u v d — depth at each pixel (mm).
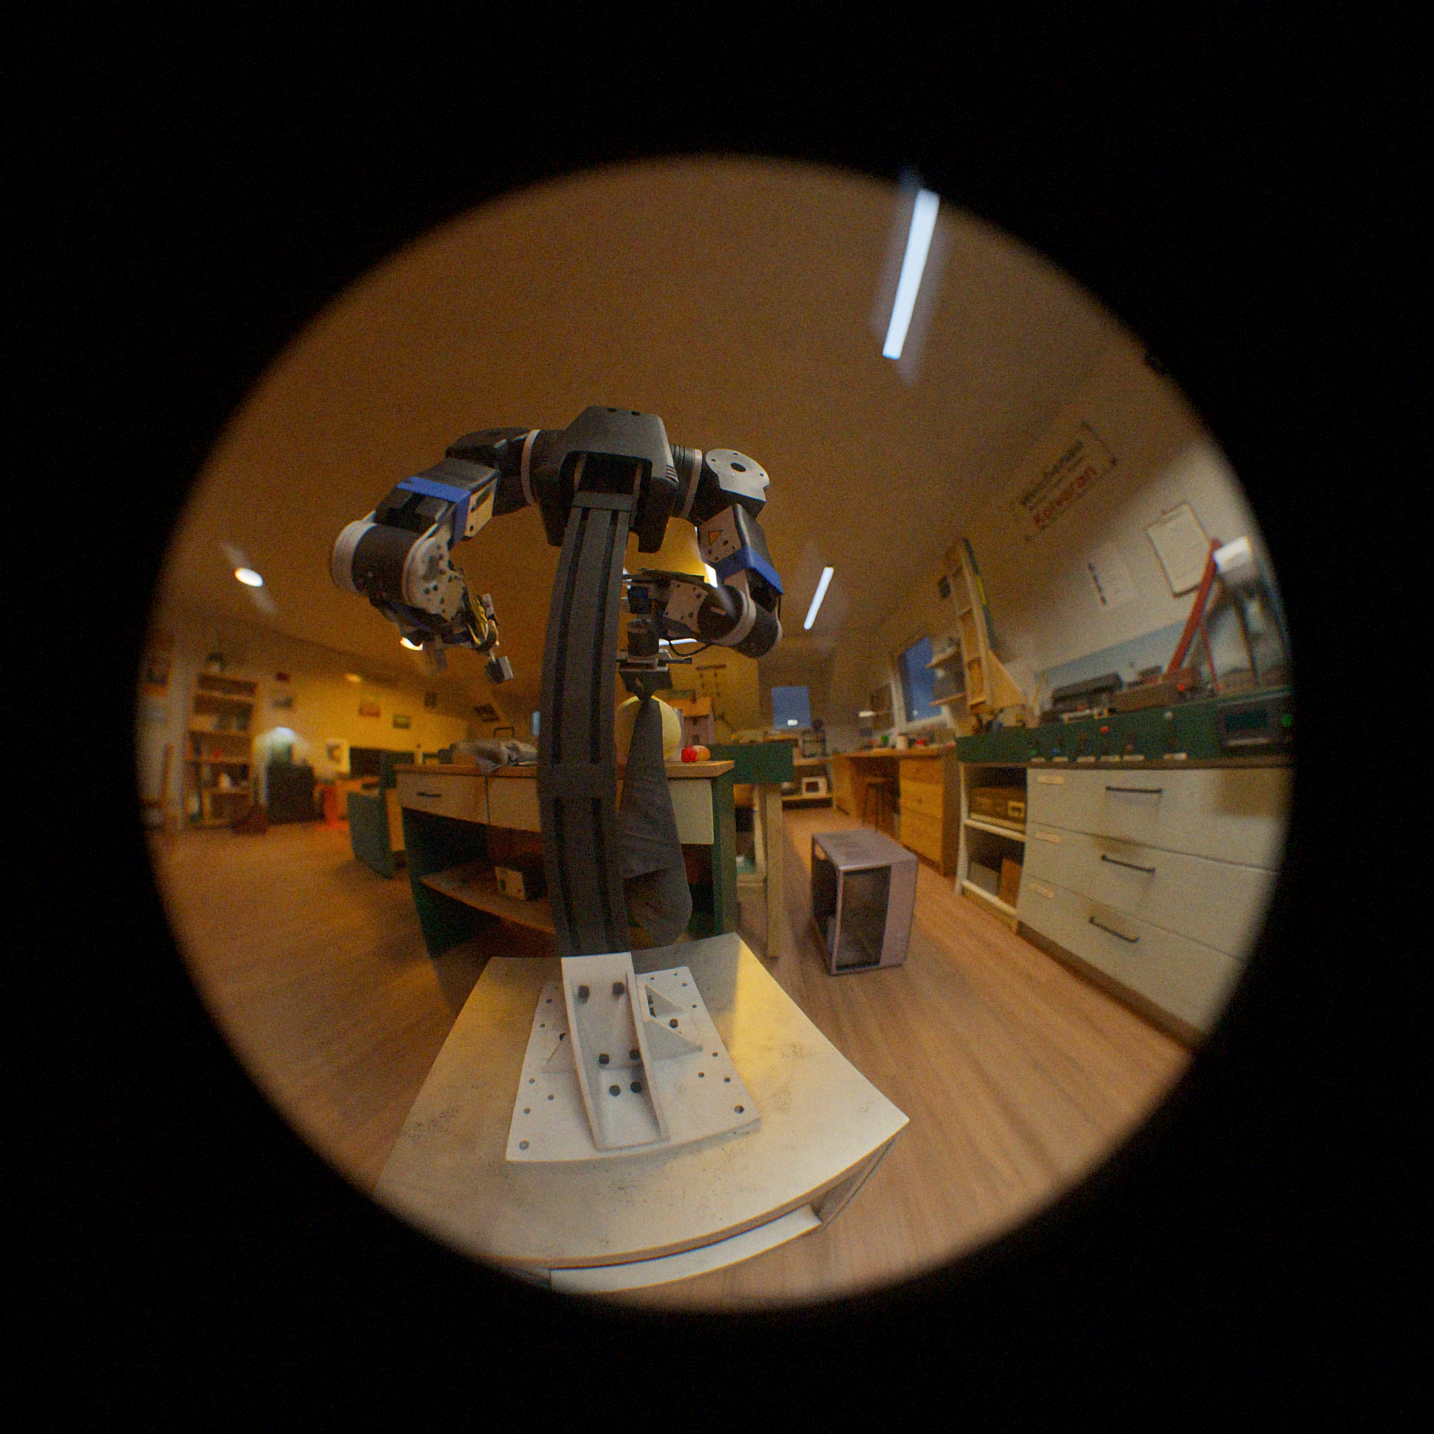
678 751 786
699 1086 152
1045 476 589
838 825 2825
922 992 555
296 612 1012
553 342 406
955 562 1025
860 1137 82
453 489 131
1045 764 621
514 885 695
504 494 215
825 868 1170
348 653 2123
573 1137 82
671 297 324
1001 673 821
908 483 1125
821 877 1167
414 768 628
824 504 1418
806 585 2388
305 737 1543
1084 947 313
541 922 595
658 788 480
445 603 181
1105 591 520
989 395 443
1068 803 502
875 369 540
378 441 425
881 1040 434
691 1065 177
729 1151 88
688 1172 69
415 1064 211
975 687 991
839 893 764
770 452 1075
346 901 662
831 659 3798
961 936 745
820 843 1033
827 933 876
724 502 271
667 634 359
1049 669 951
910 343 377
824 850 957
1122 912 236
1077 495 472
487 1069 124
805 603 2720
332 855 1004
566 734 198
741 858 1061
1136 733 278
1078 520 529
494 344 323
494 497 195
